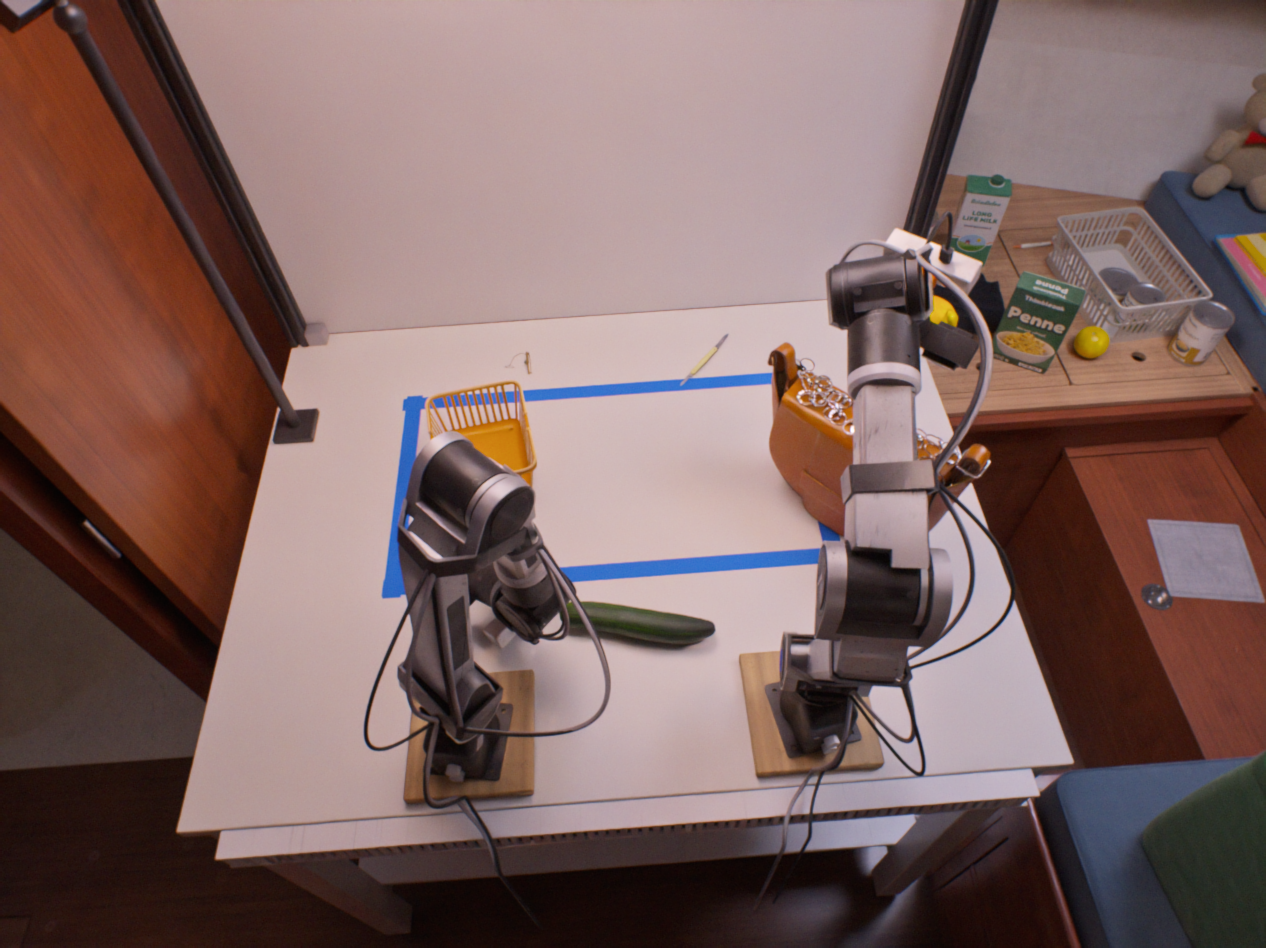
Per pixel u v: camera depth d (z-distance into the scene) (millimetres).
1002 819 1321
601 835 978
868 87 1138
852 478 644
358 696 1052
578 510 1205
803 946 1638
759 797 969
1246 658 1513
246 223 1210
